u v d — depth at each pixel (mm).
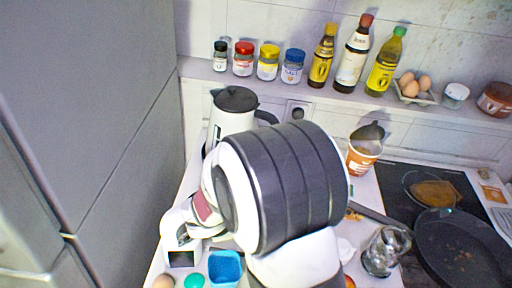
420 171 964
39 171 368
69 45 387
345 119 951
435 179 944
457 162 1003
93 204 510
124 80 551
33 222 369
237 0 869
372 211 756
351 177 923
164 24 711
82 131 443
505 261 735
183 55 1005
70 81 399
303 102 919
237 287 655
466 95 890
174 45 807
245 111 758
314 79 912
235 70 924
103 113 495
